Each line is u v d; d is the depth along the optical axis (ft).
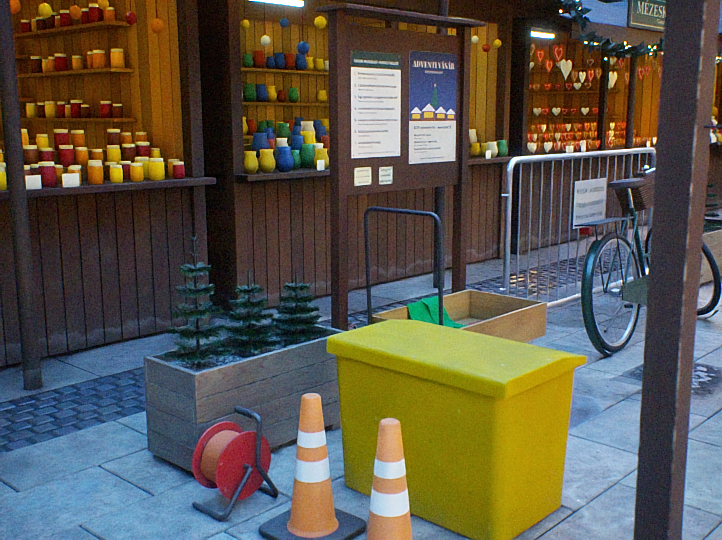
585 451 10.842
